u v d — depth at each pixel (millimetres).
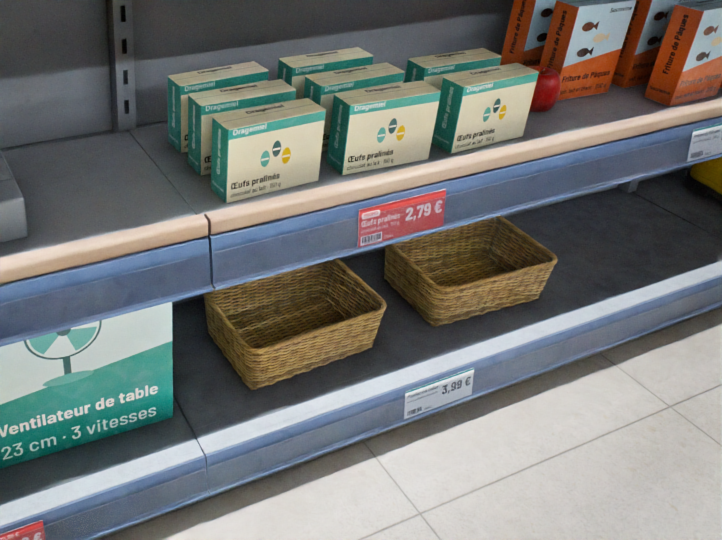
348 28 1280
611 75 1296
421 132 1048
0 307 829
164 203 962
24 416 1049
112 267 869
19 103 1100
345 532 1158
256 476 1150
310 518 1180
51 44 1078
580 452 1299
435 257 1531
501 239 1525
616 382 1450
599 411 1384
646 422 1361
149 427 1152
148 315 1047
